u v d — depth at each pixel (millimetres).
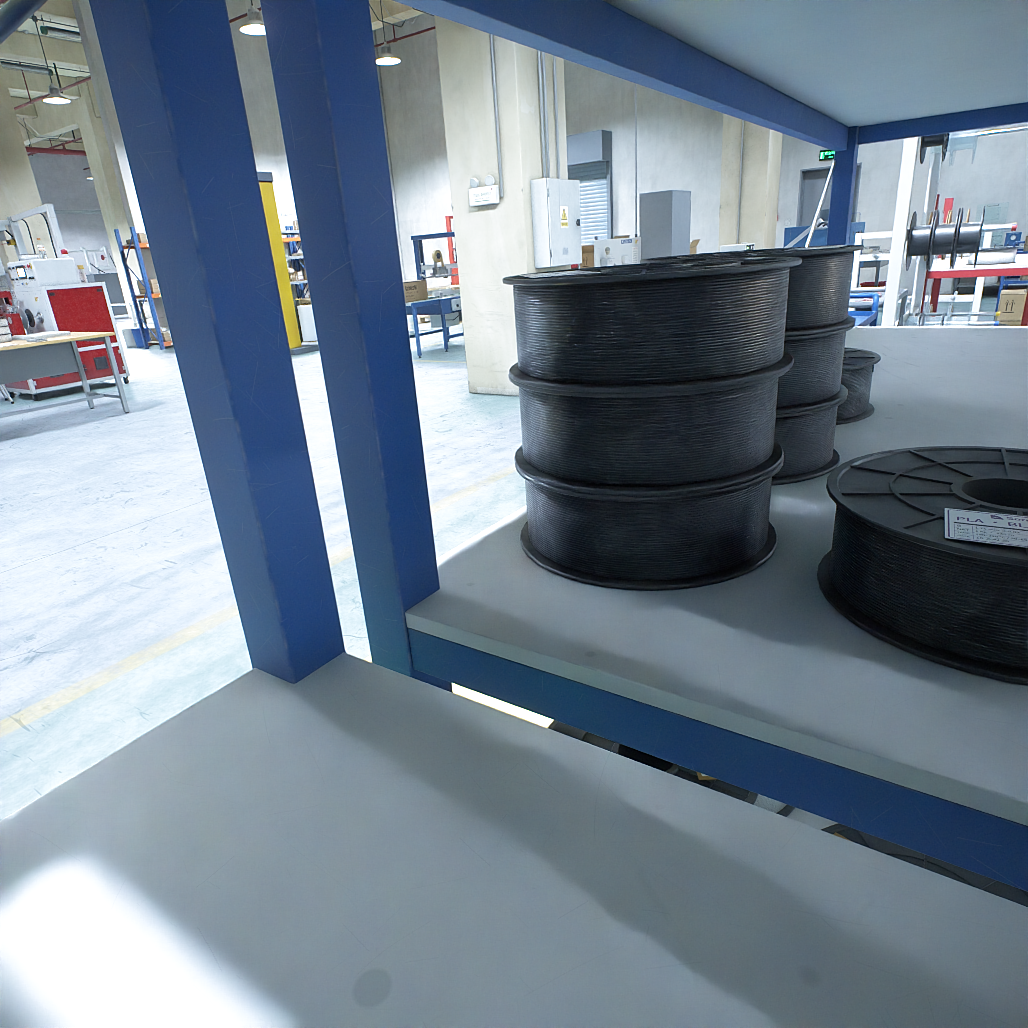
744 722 333
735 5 609
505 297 5716
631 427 426
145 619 2572
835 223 1489
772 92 973
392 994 218
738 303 400
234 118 305
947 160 10633
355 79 356
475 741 328
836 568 430
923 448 485
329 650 402
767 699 342
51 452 5244
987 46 827
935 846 300
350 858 269
